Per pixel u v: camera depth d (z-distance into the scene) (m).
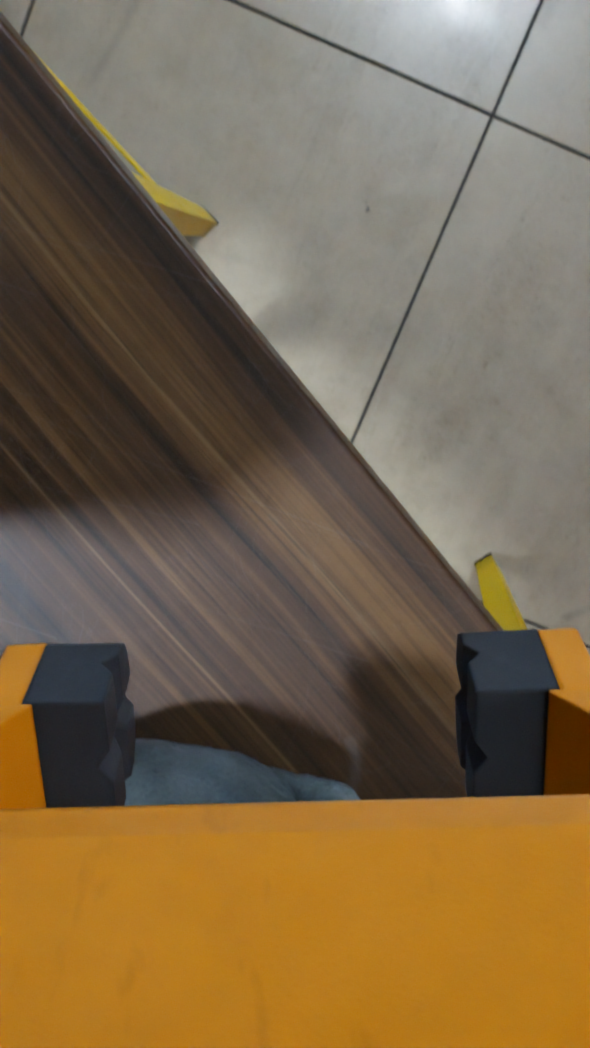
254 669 0.585
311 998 0.079
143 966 0.082
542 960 0.081
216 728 0.591
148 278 0.548
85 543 0.573
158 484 0.567
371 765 0.594
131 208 0.542
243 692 0.587
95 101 1.525
